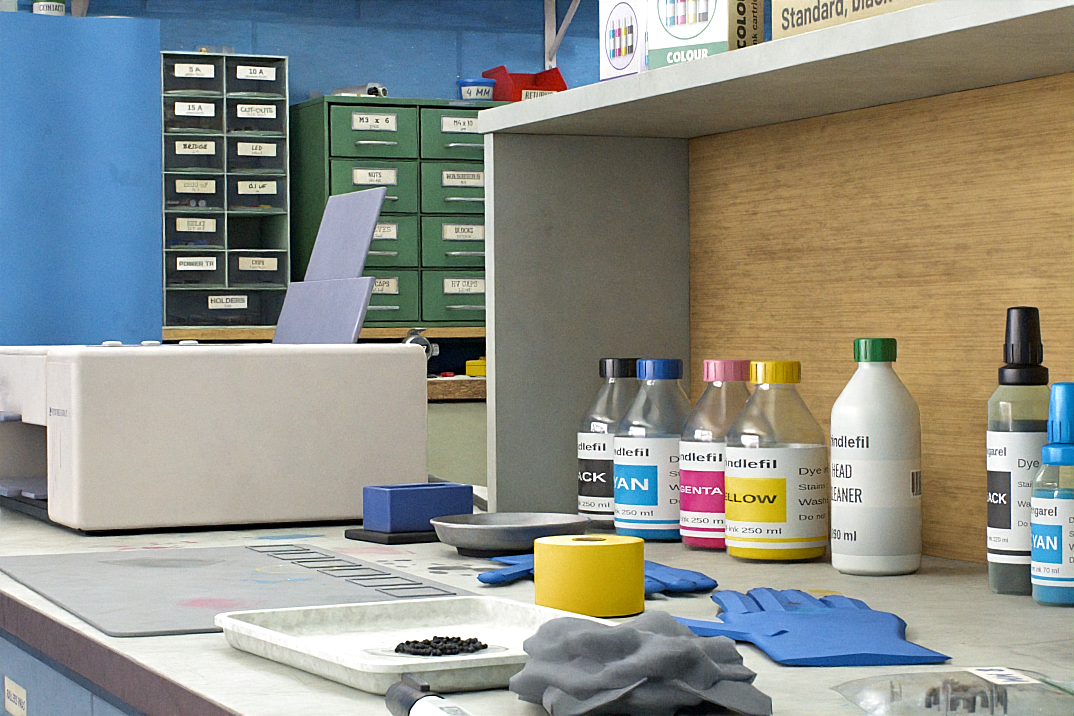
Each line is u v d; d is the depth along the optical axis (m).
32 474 2.099
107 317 2.297
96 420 1.751
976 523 1.503
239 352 1.796
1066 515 1.256
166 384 1.772
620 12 1.787
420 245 3.984
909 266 1.571
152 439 1.768
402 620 1.177
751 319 1.774
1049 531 1.260
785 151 1.723
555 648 0.929
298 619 1.151
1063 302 1.415
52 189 2.275
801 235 1.703
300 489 1.816
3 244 2.241
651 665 0.900
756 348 1.767
